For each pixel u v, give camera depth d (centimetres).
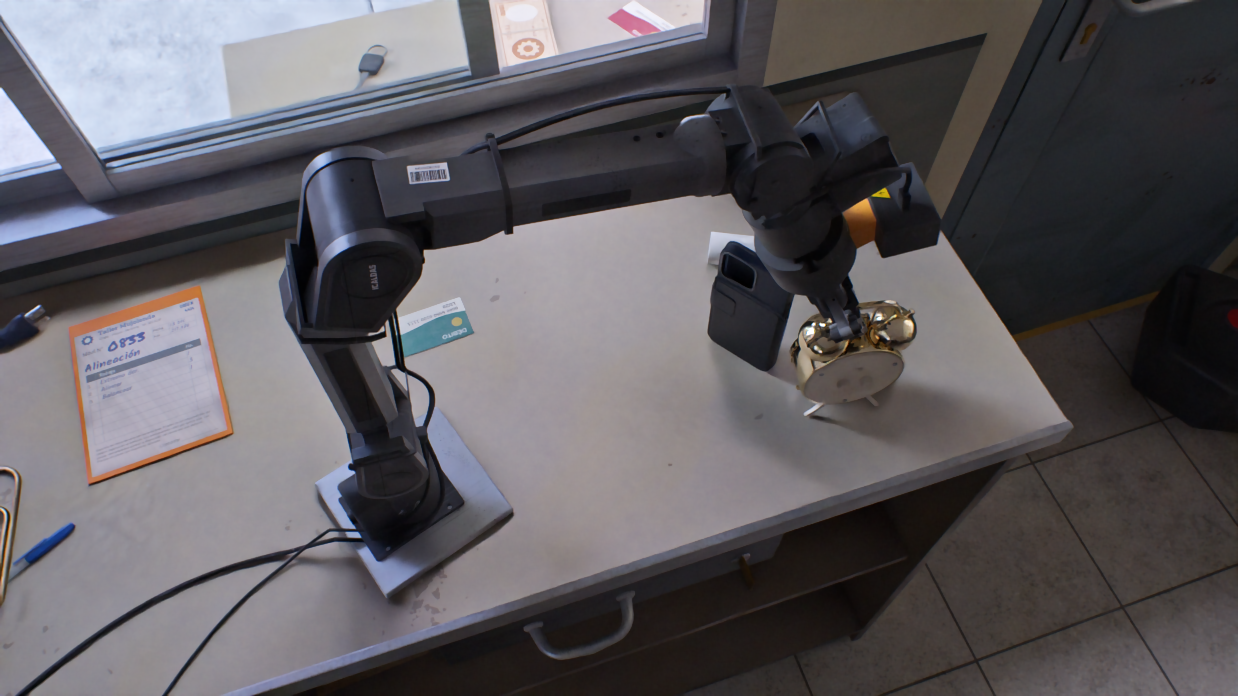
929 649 176.9
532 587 87.0
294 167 105.3
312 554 88.9
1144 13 120.1
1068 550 187.3
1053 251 184.4
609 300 104.8
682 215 111.5
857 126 64.7
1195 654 176.0
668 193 60.9
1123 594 182.3
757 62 113.7
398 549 87.9
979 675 174.2
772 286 87.3
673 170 59.6
